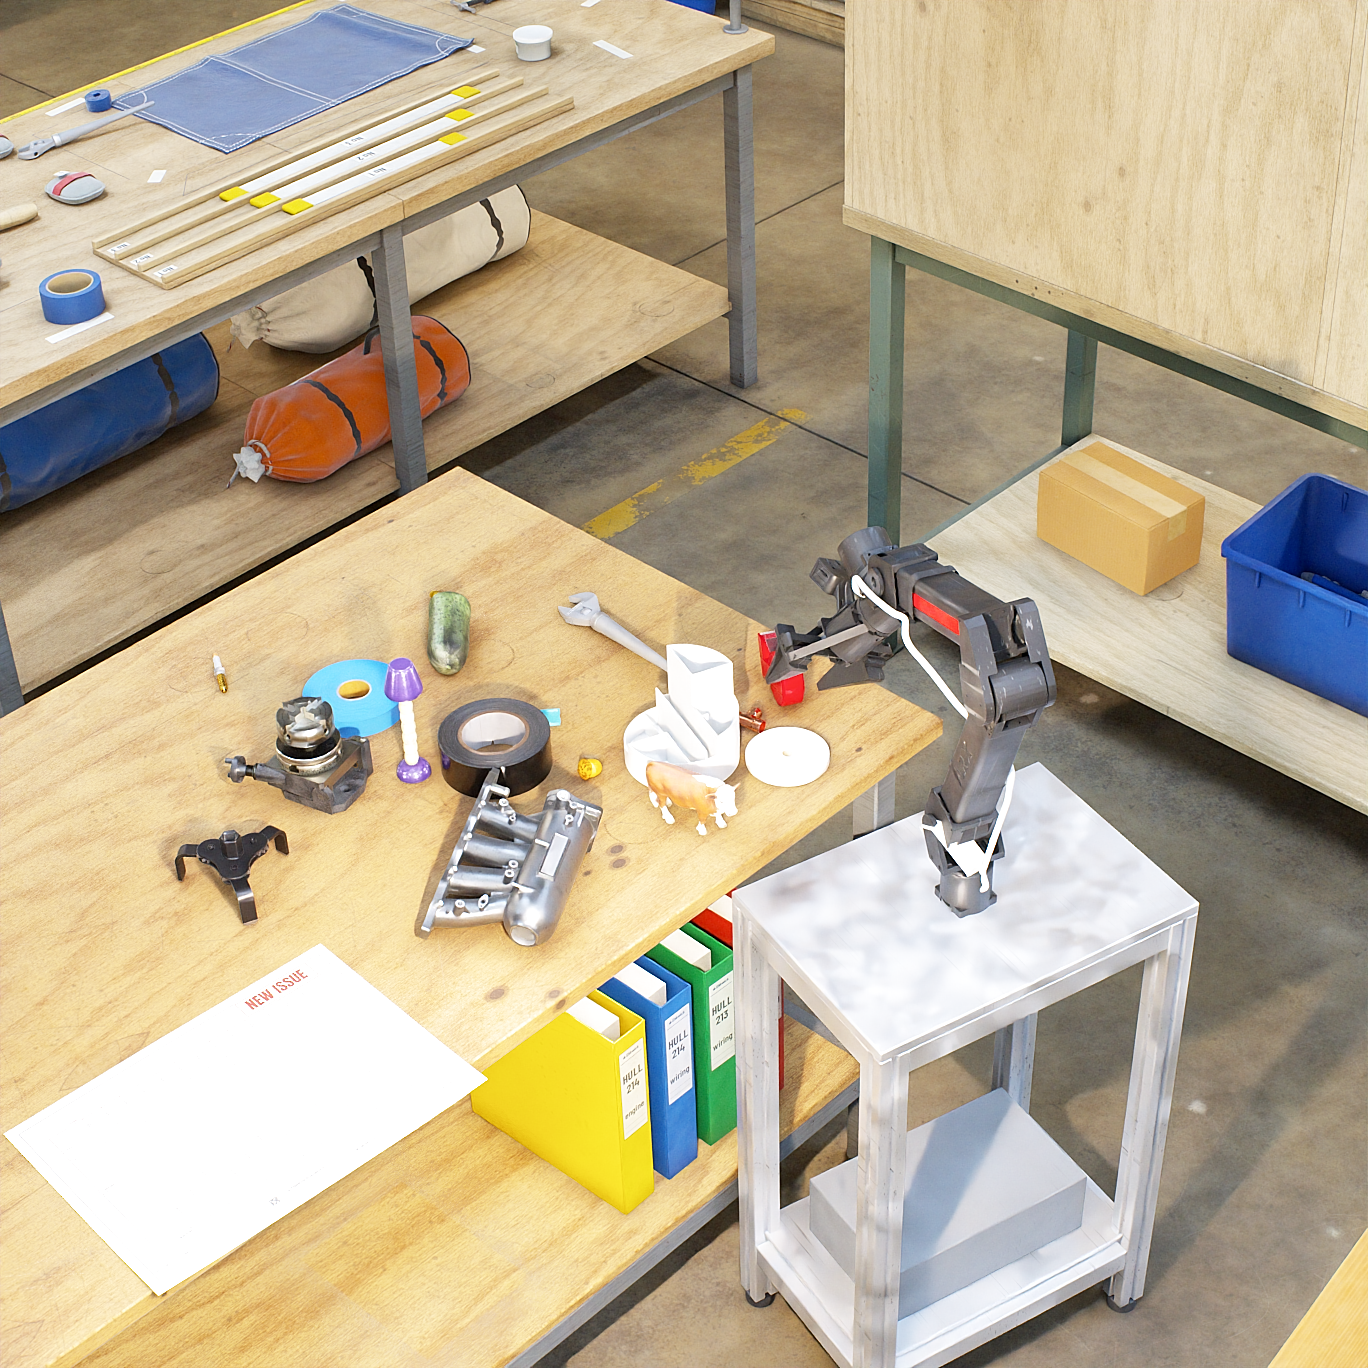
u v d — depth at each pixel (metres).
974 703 2.567
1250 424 5.075
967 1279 3.105
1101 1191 3.247
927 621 2.673
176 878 2.826
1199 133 3.369
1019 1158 3.155
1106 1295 3.276
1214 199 3.405
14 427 4.521
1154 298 3.569
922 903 2.837
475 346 5.047
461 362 4.781
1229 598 4.020
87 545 4.503
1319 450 4.985
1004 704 2.546
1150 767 4.181
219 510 4.580
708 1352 3.230
